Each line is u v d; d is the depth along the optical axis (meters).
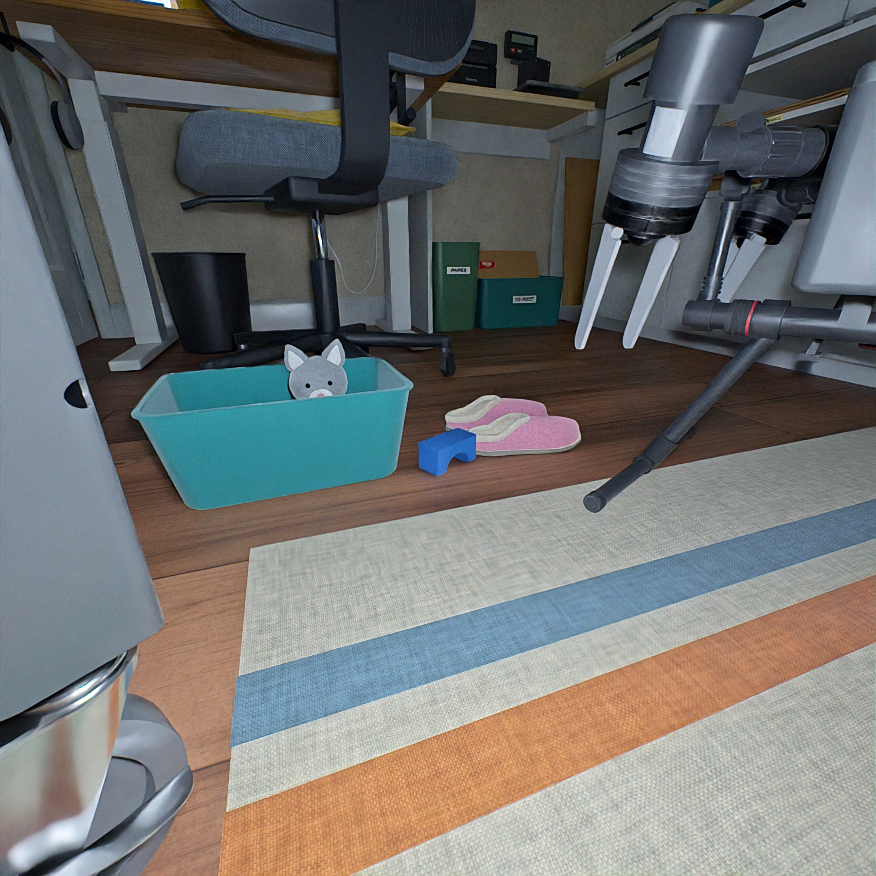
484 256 1.860
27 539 0.123
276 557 0.421
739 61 0.267
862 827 0.222
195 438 0.454
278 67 1.060
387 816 0.226
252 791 0.236
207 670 0.309
